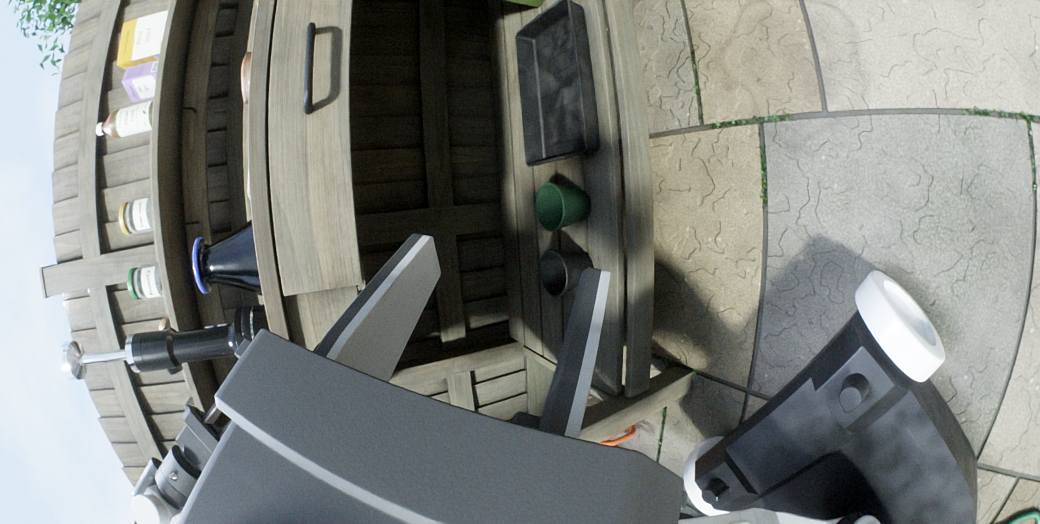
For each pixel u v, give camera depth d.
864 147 0.430
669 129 0.831
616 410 0.735
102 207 0.601
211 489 0.050
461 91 1.107
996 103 0.156
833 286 0.524
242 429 0.062
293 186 0.393
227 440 0.059
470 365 1.112
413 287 0.122
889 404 0.304
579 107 0.758
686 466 0.692
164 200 0.573
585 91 0.690
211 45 0.629
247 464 0.056
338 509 0.052
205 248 0.446
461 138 1.135
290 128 0.381
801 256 0.583
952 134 0.262
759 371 0.685
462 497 0.054
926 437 0.243
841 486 0.364
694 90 0.741
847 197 0.480
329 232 0.421
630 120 0.681
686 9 0.692
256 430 0.060
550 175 0.899
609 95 0.684
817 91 0.487
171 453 0.347
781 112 0.567
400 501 0.053
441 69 1.043
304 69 0.349
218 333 0.390
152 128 0.510
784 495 0.464
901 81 0.327
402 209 1.074
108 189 0.604
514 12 0.918
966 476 0.156
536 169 0.949
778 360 0.641
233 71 0.747
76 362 0.259
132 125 0.509
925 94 0.291
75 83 0.458
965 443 0.203
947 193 0.294
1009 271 0.181
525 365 1.349
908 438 0.273
